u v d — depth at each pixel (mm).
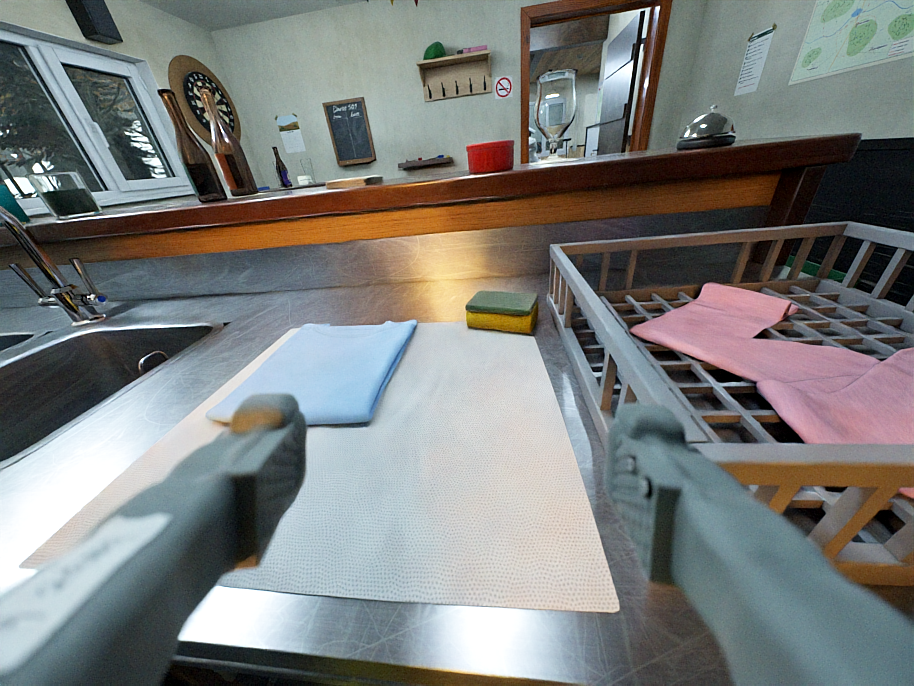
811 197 510
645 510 68
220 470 64
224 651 185
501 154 559
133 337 638
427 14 2521
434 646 170
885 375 276
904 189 1245
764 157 490
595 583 186
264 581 205
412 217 632
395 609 186
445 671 162
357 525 231
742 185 548
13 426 548
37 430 576
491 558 203
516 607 180
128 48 2095
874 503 144
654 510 64
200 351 507
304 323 562
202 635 184
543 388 342
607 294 498
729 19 2113
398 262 677
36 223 680
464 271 672
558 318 436
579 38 4313
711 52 2296
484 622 176
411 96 2801
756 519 55
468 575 196
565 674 156
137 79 2207
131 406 394
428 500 242
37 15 1677
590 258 632
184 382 430
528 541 209
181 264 733
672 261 618
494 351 416
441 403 338
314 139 3050
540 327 461
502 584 190
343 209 595
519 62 2611
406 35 2598
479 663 162
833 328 372
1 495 291
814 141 474
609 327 247
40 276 791
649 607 175
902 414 241
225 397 388
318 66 2761
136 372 686
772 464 135
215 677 453
